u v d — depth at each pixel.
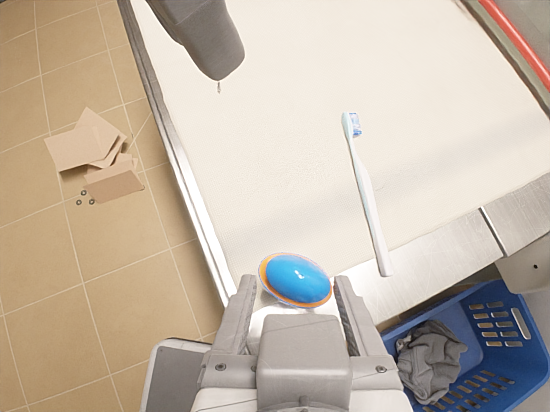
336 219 0.334
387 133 0.367
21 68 1.330
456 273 0.326
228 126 0.357
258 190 0.338
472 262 0.331
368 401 0.110
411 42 0.415
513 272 0.431
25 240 1.109
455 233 0.339
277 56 0.391
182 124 0.354
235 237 0.321
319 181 0.346
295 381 0.099
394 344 1.087
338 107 0.375
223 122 0.358
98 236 1.134
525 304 0.887
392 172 0.353
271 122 0.363
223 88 0.372
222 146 0.350
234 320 0.181
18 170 1.186
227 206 0.331
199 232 0.323
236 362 0.133
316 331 0.119
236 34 0.101
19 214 1.135
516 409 0.871
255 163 0.347
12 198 1.151
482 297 1.030
